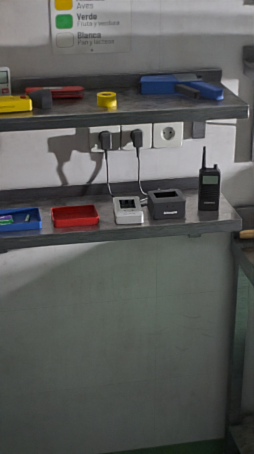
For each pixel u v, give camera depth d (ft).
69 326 7.792
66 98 6.479
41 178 7.088
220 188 6.783
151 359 8.148
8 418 8.112
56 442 8.360
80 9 6.529
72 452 8.457
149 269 7.696
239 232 7.618
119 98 6.478
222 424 8.696
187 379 8.345
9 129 5.999
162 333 8.039
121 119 6.137
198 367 8.307
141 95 6.567
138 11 6.632
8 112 6.097
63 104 6.309
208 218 6.718
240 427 8.447
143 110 6.149
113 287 7.703
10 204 7.007
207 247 7.718
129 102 6.364
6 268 7.395
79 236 6.489
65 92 6.470
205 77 6.943
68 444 8.402
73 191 7.154
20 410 8.099
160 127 7.065
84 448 8.466
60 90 6.432
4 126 5.982
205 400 8.510
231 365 8.171
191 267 7.778
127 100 6.420
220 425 8.697
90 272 7.584
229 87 7.070
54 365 7.950
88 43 6.659
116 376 8.153
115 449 8.553
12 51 6.570
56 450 8.405
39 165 7.033
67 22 6.553
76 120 6.071
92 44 6.669
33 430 8.237
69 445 8.410
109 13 6.588
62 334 7.815
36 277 7.495
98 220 6.583
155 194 6.837
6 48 6.550
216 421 8.662
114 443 8.516
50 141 6.959
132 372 8.170
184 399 8.449
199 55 6.893
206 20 6.775
